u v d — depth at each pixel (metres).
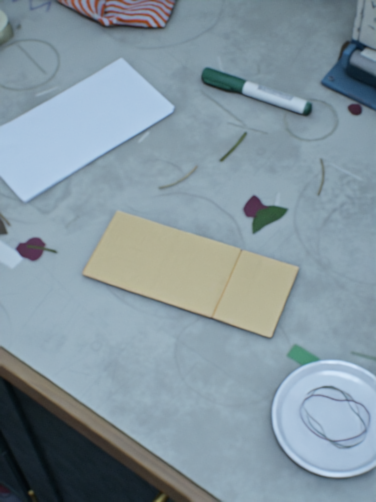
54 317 0.919
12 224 0.982
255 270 0.932
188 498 0.817
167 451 0.840
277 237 0.963
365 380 0.854
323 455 0.820
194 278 0.929
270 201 0.988
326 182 0.999
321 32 1.122
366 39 1.013
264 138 1.035
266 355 0.889
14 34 1.136
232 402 0.864
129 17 1.121
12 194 1.004
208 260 0.941
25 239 0.971
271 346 0.894
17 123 1.052
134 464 0.848
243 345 0.896
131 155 1.028
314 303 0.918
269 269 0.933
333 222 0.971
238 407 0.861
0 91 1.086
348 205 0.982
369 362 0.882
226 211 0.983
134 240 0.957
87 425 0.857
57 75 1.097
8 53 1.119
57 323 0.915
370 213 0.975
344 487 0.817
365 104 1.052
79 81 1.091
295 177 1.004
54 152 1.029
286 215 0.977
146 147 1.034
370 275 0.934
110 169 1.018
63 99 1.071
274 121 1.048
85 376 0.883
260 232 0.967
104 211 0.988
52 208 0.992
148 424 0.854
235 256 0.942
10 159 1.025
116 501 1.214
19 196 0.997
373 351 0.888
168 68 1.098
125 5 1.152
